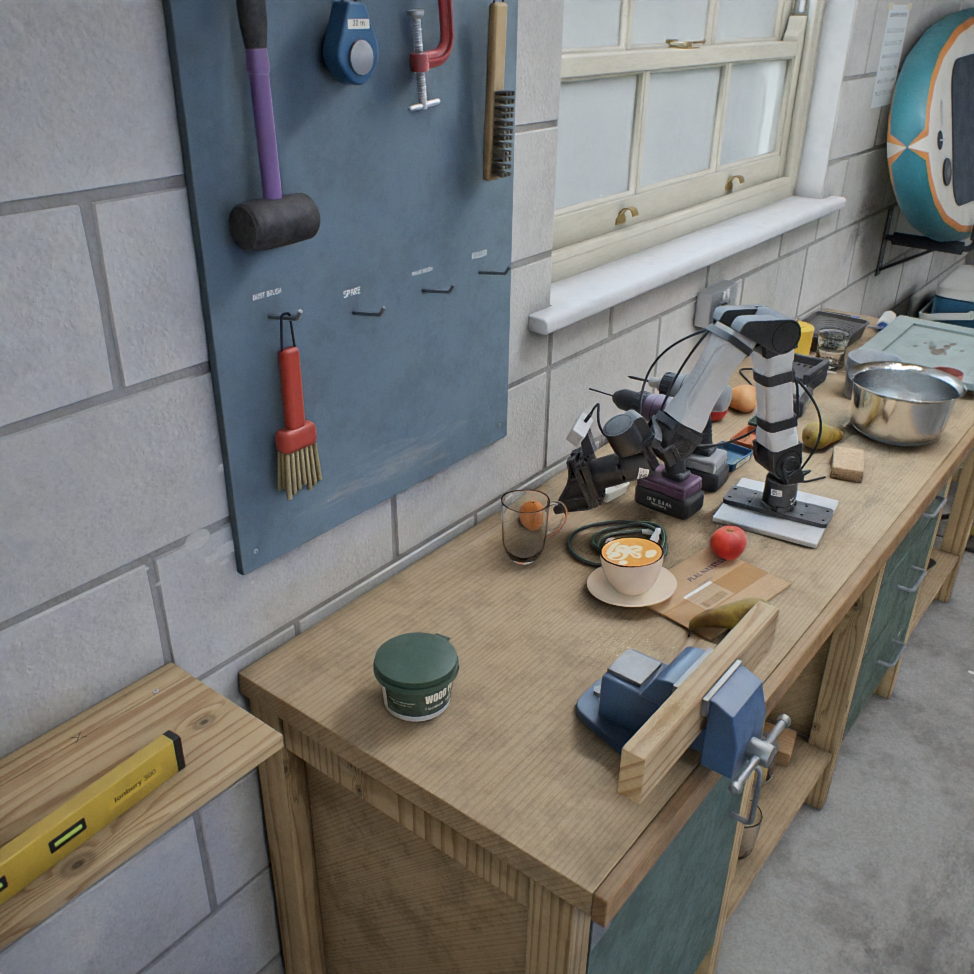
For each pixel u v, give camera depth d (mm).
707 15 2269
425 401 1533
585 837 1124
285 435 1251
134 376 1108
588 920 1150
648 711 1231
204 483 1240
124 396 1109
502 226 1556
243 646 1390
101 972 1359
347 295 1321
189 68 1028
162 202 1069
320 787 1460
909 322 2778
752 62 2399
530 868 1110
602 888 1060
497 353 1654
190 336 1153
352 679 1376
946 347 2604
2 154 917
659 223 2194
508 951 1297
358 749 1254
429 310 1472
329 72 1180
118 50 977
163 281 1101
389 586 1593
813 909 2067
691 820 1390
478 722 1299
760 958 1960
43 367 1015
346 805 1430
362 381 1399
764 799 2104
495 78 1380
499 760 1235
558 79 1583
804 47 2591
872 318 2971
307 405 1324
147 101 1019
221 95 1069
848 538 1756
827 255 2946
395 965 1522
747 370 2541
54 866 980
